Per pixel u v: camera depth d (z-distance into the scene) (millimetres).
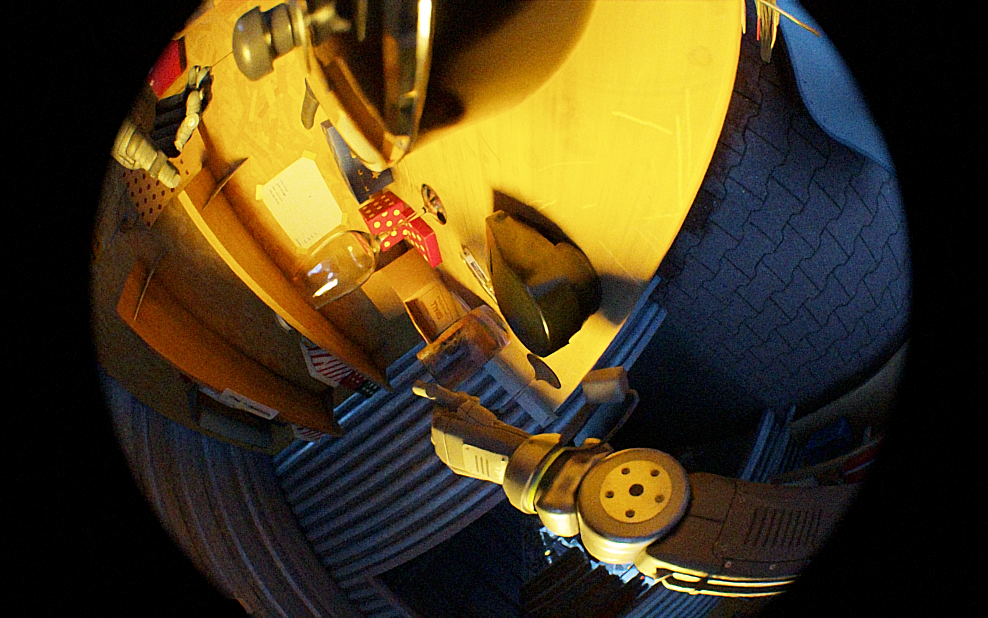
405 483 817
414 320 548
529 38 53
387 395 1050
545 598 881
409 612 411
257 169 333
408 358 1149
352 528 662
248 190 340
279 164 368
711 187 675
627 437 2539
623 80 84
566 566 1237
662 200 111
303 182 437
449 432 186
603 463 124
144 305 130
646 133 95
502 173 203
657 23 51
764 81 268
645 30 57
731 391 1005
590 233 169
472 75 58
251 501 453
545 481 134
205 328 356
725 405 1080
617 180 127
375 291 663
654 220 123
